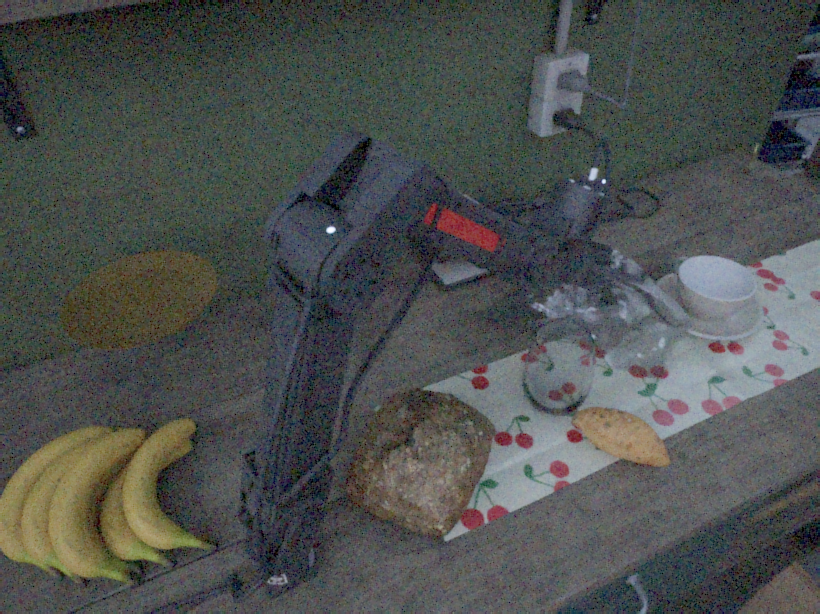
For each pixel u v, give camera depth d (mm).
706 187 1140
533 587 587
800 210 1067
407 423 643
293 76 764
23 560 589
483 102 912
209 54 706
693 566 810
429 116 886
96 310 675
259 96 761
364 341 859
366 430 660
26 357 848
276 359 462
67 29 632
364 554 619
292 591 593
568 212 616
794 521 1147
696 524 629
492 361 819
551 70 879
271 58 739
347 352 462
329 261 385
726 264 859
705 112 1141
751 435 710
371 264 404
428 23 797
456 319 891
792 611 1113
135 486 628
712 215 1067
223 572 611
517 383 784
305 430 476
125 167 744
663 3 941
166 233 822
